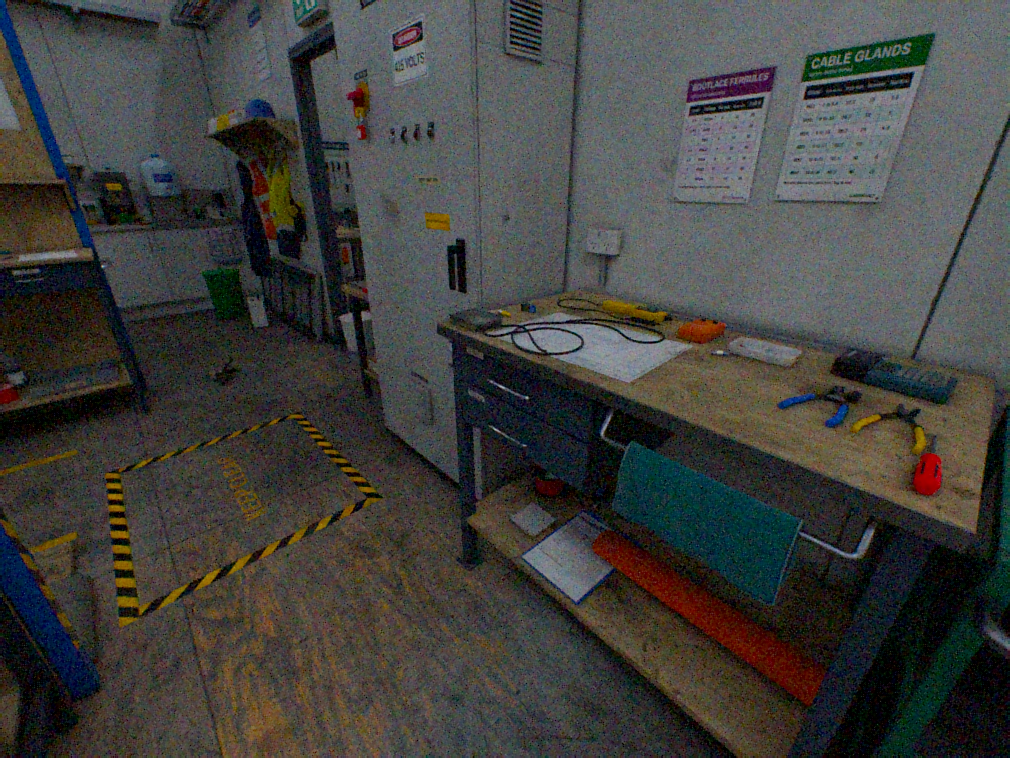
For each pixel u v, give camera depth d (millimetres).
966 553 922
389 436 2339
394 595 1436
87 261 2216
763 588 657
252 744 1054
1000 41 762
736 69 1061
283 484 1966
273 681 1188
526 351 993
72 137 3972
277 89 3179
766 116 1042
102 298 2295
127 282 4156
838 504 1154
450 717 1108
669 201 1270
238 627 1333
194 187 4665
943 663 548
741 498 658
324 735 1072
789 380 855
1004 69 767
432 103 1276
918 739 624
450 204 1342
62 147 3949
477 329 1133
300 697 1151
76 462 2122
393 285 1759
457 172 1277
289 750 1043
